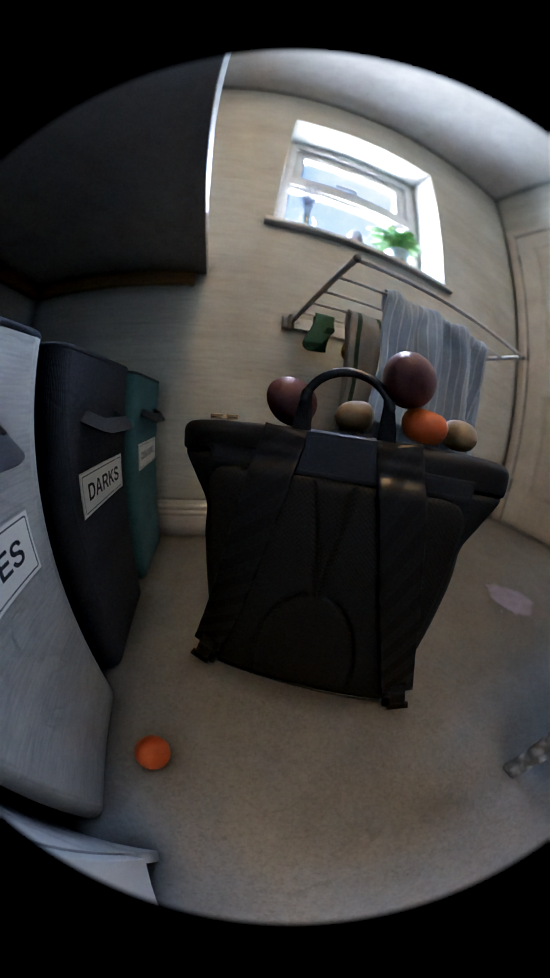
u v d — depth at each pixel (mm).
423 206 729
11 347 102
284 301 696
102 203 199
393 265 732
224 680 351
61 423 209
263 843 94
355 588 269
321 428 862
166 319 619
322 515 262
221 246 578
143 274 529
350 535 258
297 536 273
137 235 347
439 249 761
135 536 533
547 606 500
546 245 537
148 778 153
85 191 144
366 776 194
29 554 150
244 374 741
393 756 220
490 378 1026
